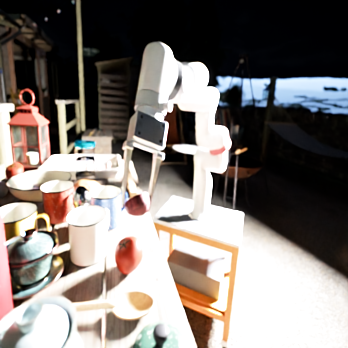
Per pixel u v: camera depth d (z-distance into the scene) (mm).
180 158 5006
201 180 1088
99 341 316
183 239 2024
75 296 383
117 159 1157
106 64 5684
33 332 228
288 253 1939
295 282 1614
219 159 1027
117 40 42862
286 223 2457
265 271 1701
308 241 2144
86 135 3606
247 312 1347
